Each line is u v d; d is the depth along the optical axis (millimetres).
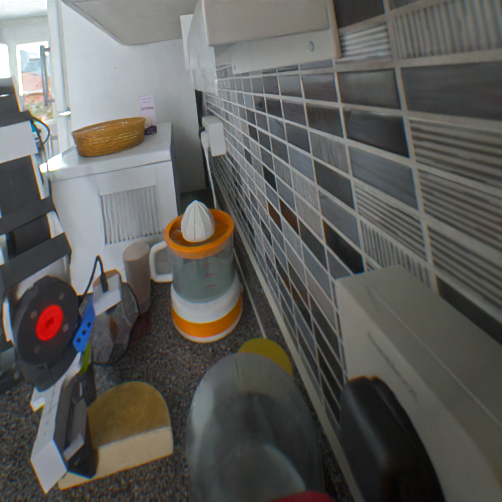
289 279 355
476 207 114
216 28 185
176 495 291
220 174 922
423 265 144
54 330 283
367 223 186
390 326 125
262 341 315
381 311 133
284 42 273
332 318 251
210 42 184
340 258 225
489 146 107
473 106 111
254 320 481
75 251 595
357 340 142
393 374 118
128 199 624
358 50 175
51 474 252
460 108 116
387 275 153
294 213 313
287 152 313
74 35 1133
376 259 181
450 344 114
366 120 175
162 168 624
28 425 375
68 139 1105
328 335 263
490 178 108
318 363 294
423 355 111
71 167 609
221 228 533
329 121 218
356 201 195
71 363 328
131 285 528
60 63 1121
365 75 171
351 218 204
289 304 367
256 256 528
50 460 254
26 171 400
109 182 612
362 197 188
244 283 569
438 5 120
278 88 318
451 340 115
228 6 187
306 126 259
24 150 416
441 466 98
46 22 4352
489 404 93
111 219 606
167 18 753
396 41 145
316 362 299
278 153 342
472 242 118
